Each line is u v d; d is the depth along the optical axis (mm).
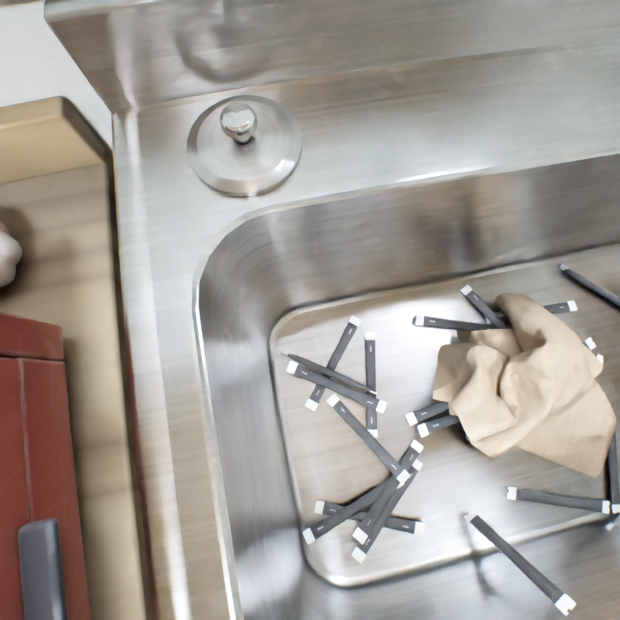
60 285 230
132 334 179
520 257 396
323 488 358
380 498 341
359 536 327
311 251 265
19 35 174
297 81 219
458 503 356
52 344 196
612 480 357
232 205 199
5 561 134
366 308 404
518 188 235
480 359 320
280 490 298
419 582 322
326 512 349
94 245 237
